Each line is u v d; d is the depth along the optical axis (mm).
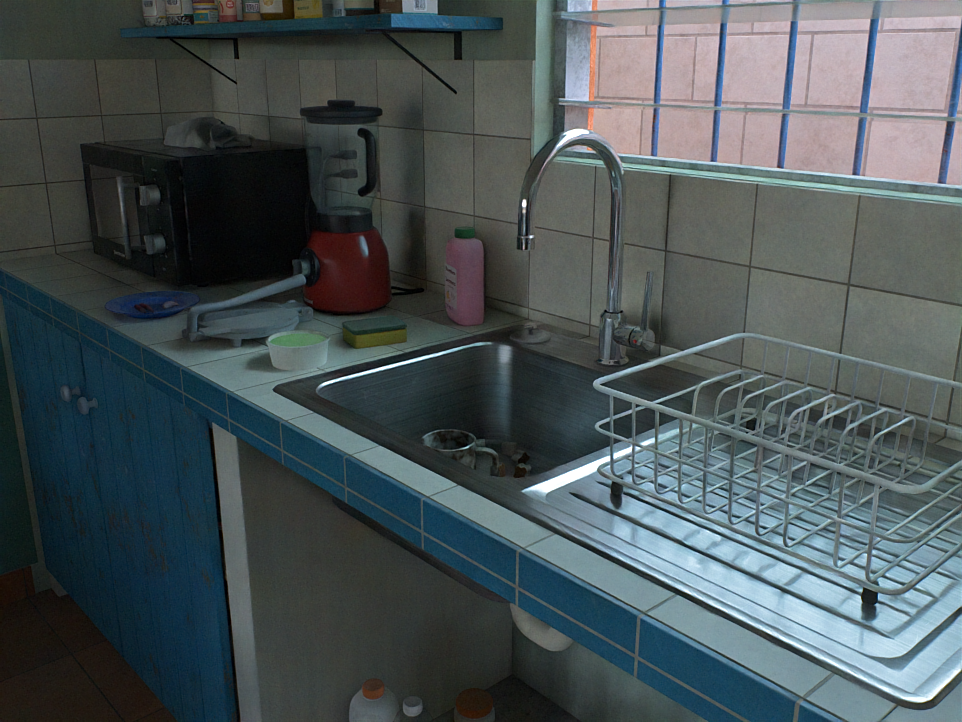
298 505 1514
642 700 1705
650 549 918
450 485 1046
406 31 1620
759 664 738
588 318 1599
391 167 1930
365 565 1641
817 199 1242
